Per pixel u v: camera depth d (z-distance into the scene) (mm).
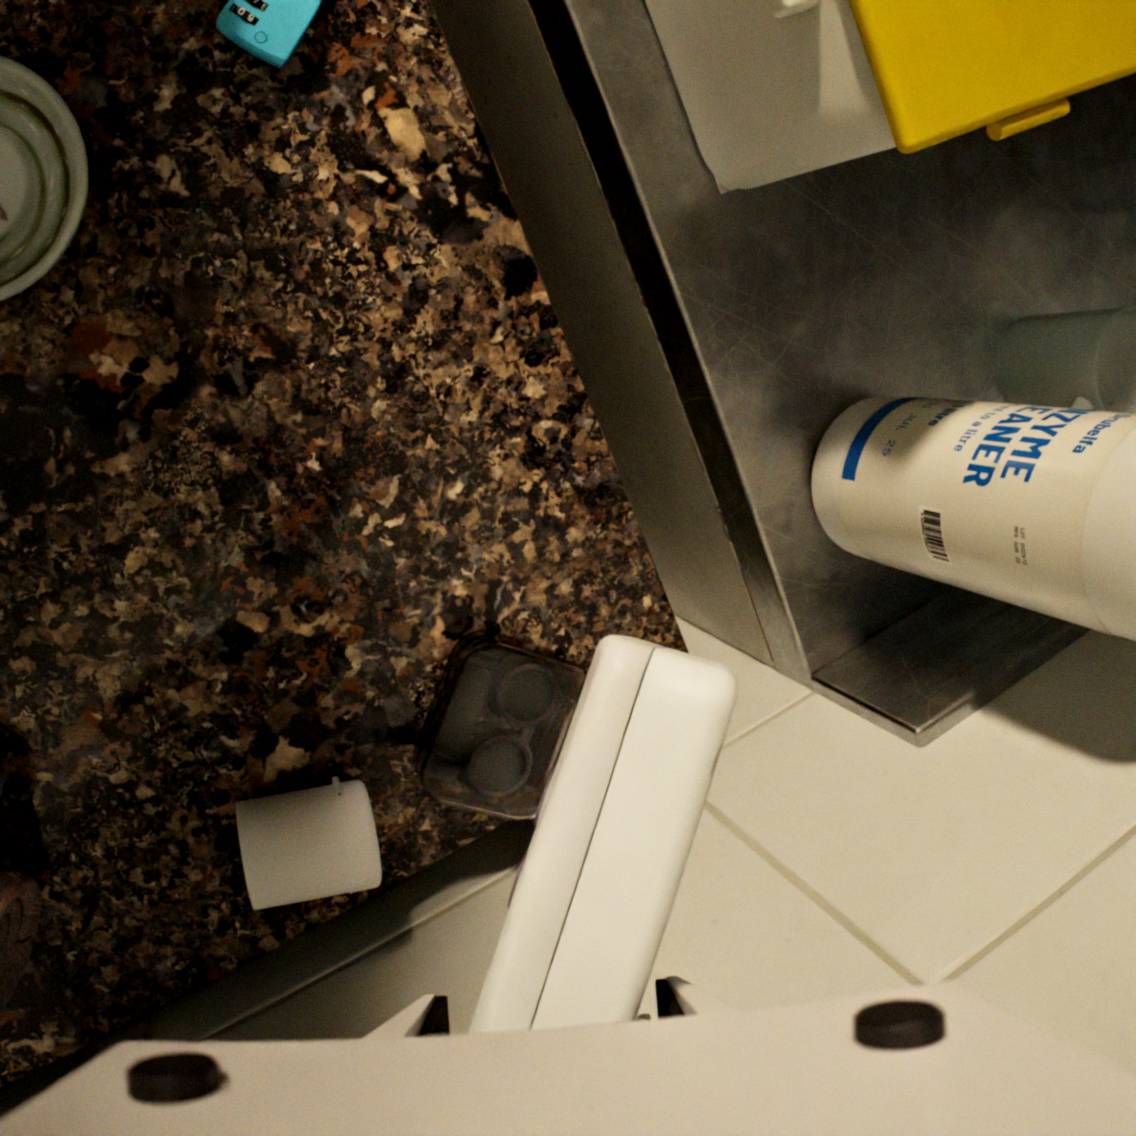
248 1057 63
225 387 380
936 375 508
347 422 401
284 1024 417
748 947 363
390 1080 58
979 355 517
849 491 455
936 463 401
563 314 588
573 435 438
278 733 413
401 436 410
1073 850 339
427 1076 59
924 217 487
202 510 385
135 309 361
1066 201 522
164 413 373
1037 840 352
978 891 341
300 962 457
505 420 426
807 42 331
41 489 360
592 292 531
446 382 413
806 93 346
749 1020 66
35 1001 392
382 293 396
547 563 445
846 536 475
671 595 655
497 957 137
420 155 391
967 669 458
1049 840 349
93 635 378
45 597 368
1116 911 305
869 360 490
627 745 139
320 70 369
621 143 422
